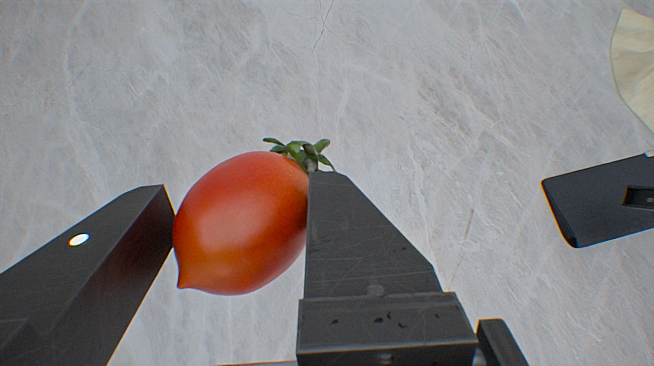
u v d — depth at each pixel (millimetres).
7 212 408
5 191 415
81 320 91
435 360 65
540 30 510
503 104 475
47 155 429
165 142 440
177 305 389
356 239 100
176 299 391
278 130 450
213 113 453
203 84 463
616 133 470
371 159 445
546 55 499
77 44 471
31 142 432
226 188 127
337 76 475
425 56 490
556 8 522
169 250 140
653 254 428
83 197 417
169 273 398
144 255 122
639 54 494
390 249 95
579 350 395
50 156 428
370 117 461
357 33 495
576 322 403
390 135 455
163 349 377
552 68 494
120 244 109
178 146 439
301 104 462
